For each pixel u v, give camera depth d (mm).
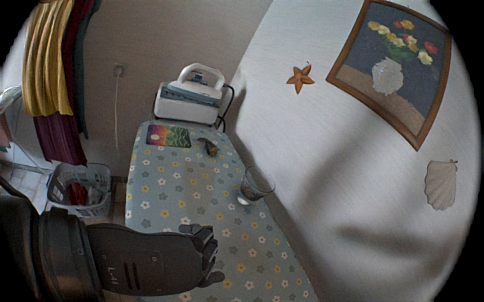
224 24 587
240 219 340
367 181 250
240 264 243
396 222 156
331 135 350
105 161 841
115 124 665
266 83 592
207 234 113
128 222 211
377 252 174
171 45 575
